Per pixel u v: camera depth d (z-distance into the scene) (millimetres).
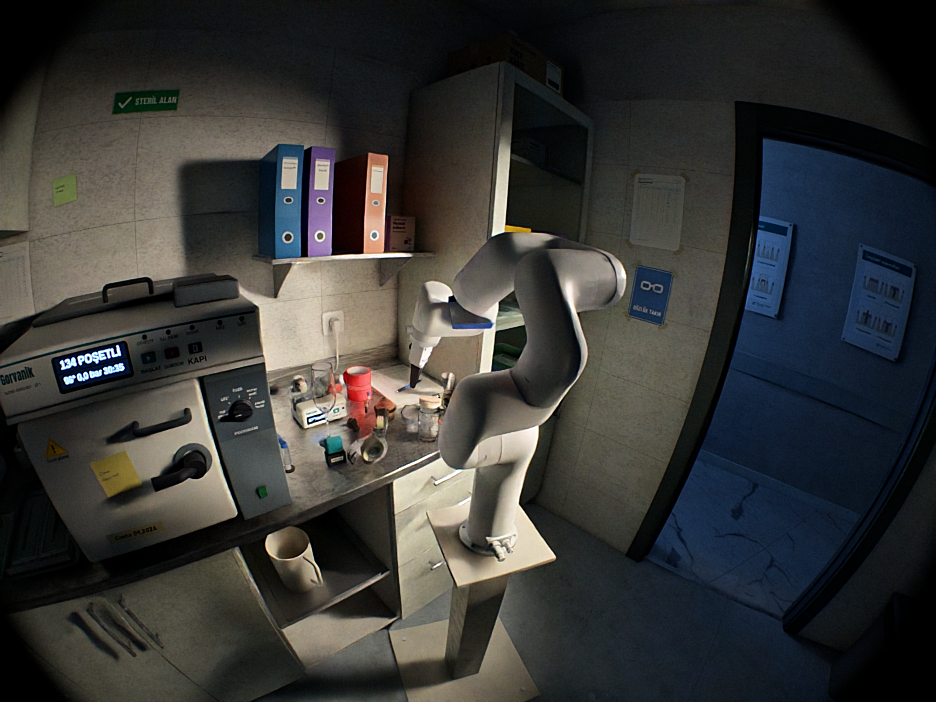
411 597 1089
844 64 412
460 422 495
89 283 608
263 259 851
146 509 411
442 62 1141
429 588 1154
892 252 1016
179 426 412
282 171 734
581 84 1213
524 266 396
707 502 1862
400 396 1131
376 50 947
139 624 383
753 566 1305
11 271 403
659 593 1278
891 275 1049
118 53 406
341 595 874
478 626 790
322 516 1185
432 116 1059
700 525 1677
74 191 492
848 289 1333
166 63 528
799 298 1619
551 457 1796
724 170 934
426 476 932
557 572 1458
